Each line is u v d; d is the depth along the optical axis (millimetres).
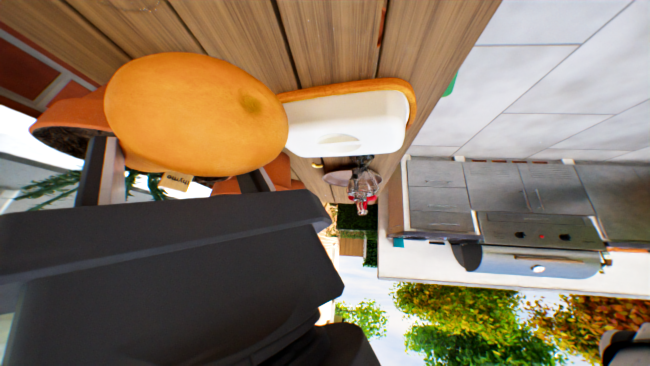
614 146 1502
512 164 1709
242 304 64
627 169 1636
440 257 1987
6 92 232
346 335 76
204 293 62
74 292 52
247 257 75
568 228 1459
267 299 68
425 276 1922
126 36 195
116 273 57
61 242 55
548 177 1637
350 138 263
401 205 1681
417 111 277
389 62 206
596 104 1103
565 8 684
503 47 827
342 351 64
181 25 183
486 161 1799
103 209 65
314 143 273
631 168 1638
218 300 63
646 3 658
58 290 51
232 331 57
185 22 179
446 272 1927
